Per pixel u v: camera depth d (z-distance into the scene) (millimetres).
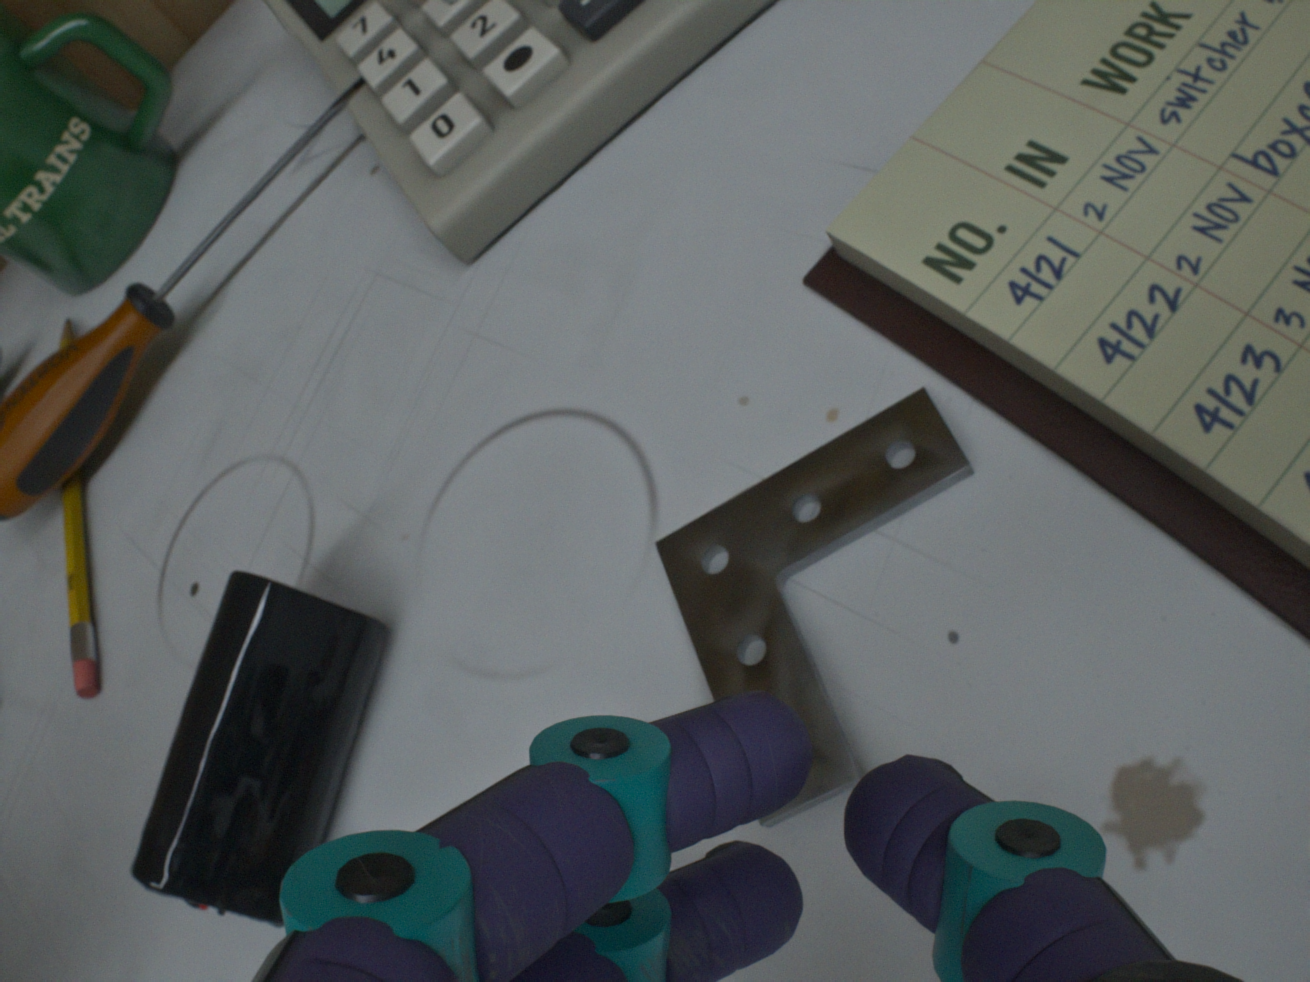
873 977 158
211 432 305
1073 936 79
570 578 219
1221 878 138
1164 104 180
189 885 198
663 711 196
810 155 233
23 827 281
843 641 184
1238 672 148
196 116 408
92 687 281
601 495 223
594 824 89
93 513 323
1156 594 160
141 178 375
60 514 335
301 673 216
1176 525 160
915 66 228
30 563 333
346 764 228
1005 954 83
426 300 279
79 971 246
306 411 285
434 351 268
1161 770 149
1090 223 178
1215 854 140
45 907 262
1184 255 167
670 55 255
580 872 86
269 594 215
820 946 164
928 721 171
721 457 212
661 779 95
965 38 225
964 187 195
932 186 199
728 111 252
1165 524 161
